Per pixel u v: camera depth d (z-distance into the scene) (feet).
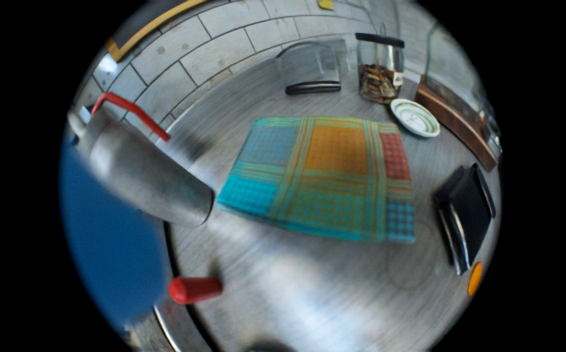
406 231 0.258
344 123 0.533
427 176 0.330
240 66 0.708
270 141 0.619
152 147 0.322
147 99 0.438
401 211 0.298
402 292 0.199
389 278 0.247
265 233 0.456
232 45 0.561
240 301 0.344
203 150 0.871
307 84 0.783
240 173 0.569
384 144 0.418
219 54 0.562
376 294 0.238
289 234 0.429
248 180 0.542
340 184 0.416
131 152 0.228
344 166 0.448
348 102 0.675
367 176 0.390
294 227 0.389
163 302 0.246
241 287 0.373
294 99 0.855
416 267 0.218
